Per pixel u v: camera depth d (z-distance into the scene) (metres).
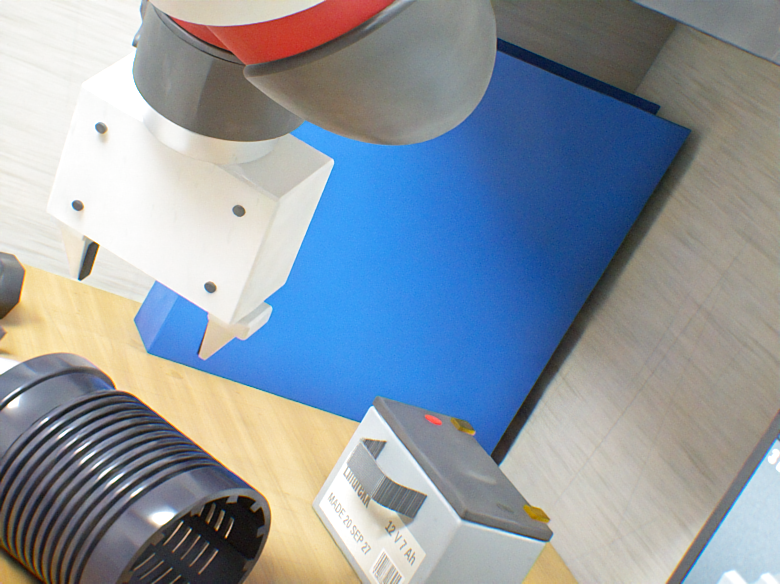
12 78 1.579
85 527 1.066
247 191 0.940
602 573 1.482
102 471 1.078
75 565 1.068
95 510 1.067
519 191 1.562
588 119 1.553
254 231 0.950
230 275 0.972
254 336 1.554
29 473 1.093
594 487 1.534
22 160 1.606
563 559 1.532
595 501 1.526
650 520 1.457
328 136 1.506
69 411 1.113
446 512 1.268
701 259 1.532
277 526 1.344
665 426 1.487
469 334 1.599
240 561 1.134
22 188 1.614
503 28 1.662
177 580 1.149
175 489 1.068
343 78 0.727
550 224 1.579
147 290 1.674
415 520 1.293
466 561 1.269
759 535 0.980
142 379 1.483
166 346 1.539
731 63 1.603
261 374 1.568
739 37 1.061
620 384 1.559
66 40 1.578
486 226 1.566
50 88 1.589
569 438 1.591
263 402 1.551
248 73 0.735
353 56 0.717
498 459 1.670
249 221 0.949
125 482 1.072
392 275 1.563
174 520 1.057
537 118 1.542
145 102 0.945
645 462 1.491
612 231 1.595
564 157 1.560
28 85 1.584
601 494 1.523
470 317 1.593
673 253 1.567
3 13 1.558
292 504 1.390
